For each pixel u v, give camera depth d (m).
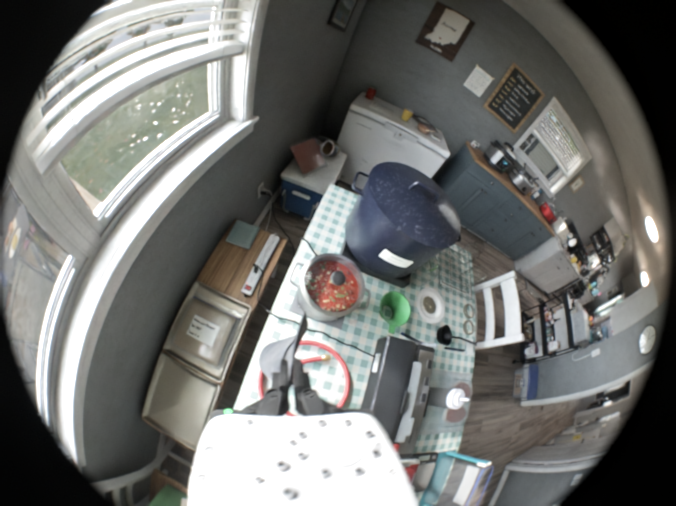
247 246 0.975
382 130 1.495
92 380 0.209
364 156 1.757
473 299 0.867
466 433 1.115
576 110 0.708
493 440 1.079
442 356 0.677
